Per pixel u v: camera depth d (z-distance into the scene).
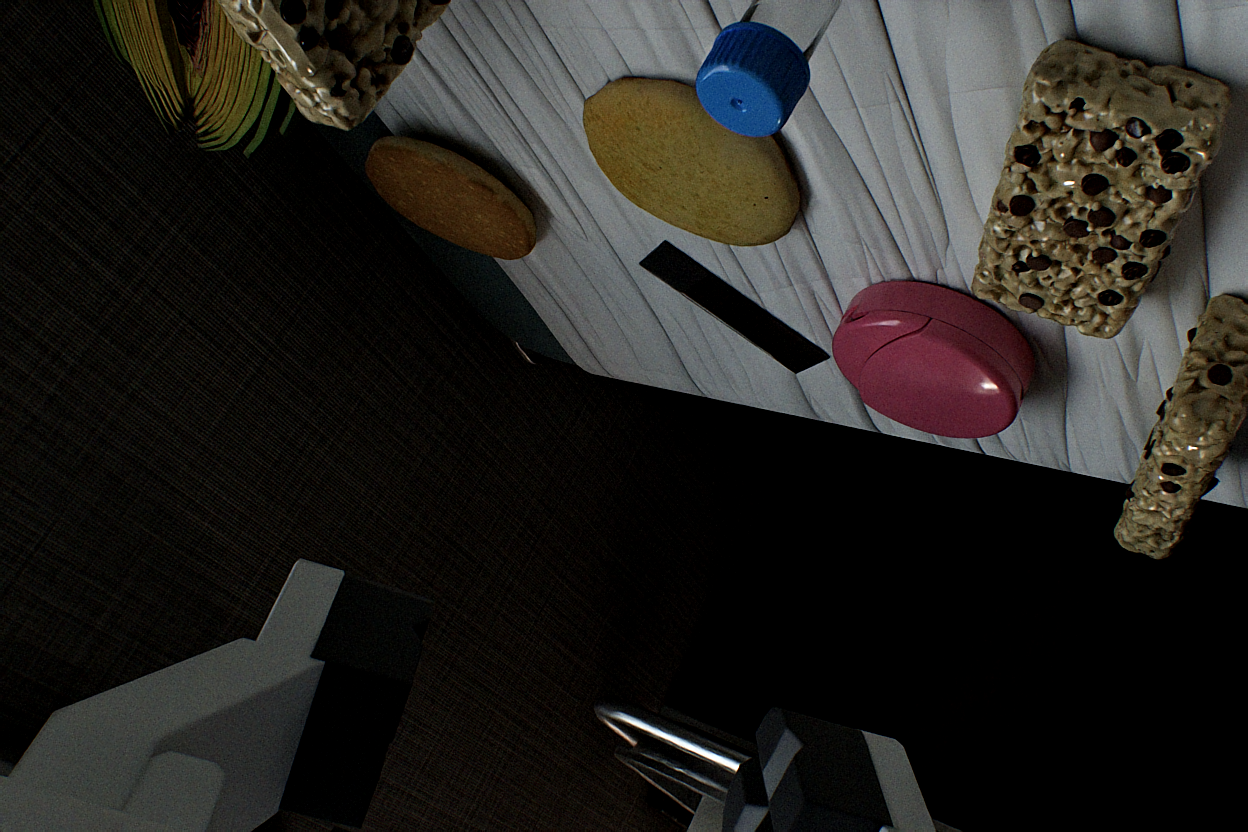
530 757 0.764
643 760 0.487
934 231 0.319
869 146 0.301
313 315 0.565
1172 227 0.251
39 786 0.075
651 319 0.454
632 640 0.836
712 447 0.878
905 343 0.338
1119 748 0.763
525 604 0.732
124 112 0.472
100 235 0.473
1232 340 0.274
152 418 0.506
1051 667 0.815
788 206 0.329
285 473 0.568
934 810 0.784
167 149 0.490
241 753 0.094
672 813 0.885
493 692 0.722
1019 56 0.251
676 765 0.486
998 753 0.798
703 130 0.313
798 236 0.353
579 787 0.815
